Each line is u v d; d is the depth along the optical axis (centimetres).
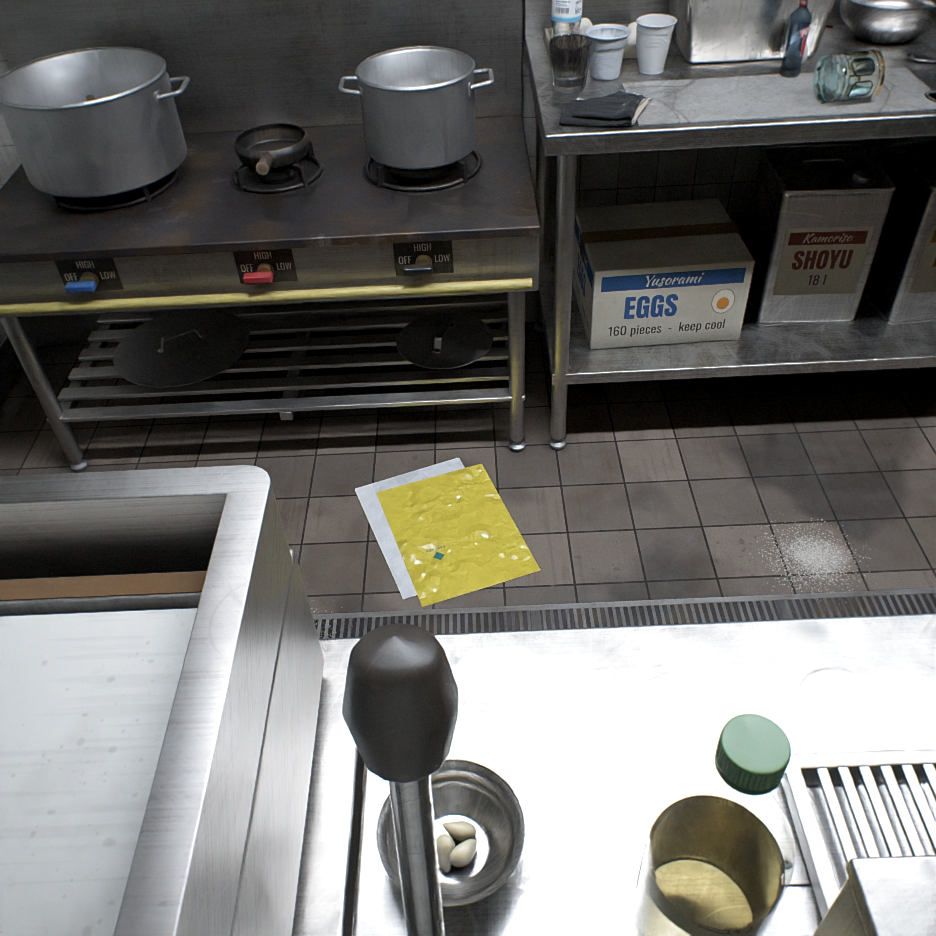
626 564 189.0
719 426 220.4
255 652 54.0
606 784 68.9
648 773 69.4
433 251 178.1
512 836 64.3
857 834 64.7
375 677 21.7
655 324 203.6
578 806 67.8
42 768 50.7
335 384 212.8
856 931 43.6
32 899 45.3
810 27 177.4
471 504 204.1
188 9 196.6
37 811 48.8
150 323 234.9
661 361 203.2
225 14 197.4
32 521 60.6
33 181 183.4
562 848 65.5
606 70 177.1
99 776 50.2
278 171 190.9
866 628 78.5
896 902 42.4
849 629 78.5
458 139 182.1
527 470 212.0
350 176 193.3
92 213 185.9
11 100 185.0
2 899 45.4
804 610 177.8
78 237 178.5
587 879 63.7
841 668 75.6
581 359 205.3
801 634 78.3
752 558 188.6
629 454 214.5
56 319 255.3
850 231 194.2
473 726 73.2
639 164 226.5
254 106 211.4
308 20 198.5
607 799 68.1
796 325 211.1
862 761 67.0
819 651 76.9
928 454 209.4
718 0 173.1
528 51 194.1
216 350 223.5
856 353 201.9
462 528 198.6
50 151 174.6
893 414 220.6
